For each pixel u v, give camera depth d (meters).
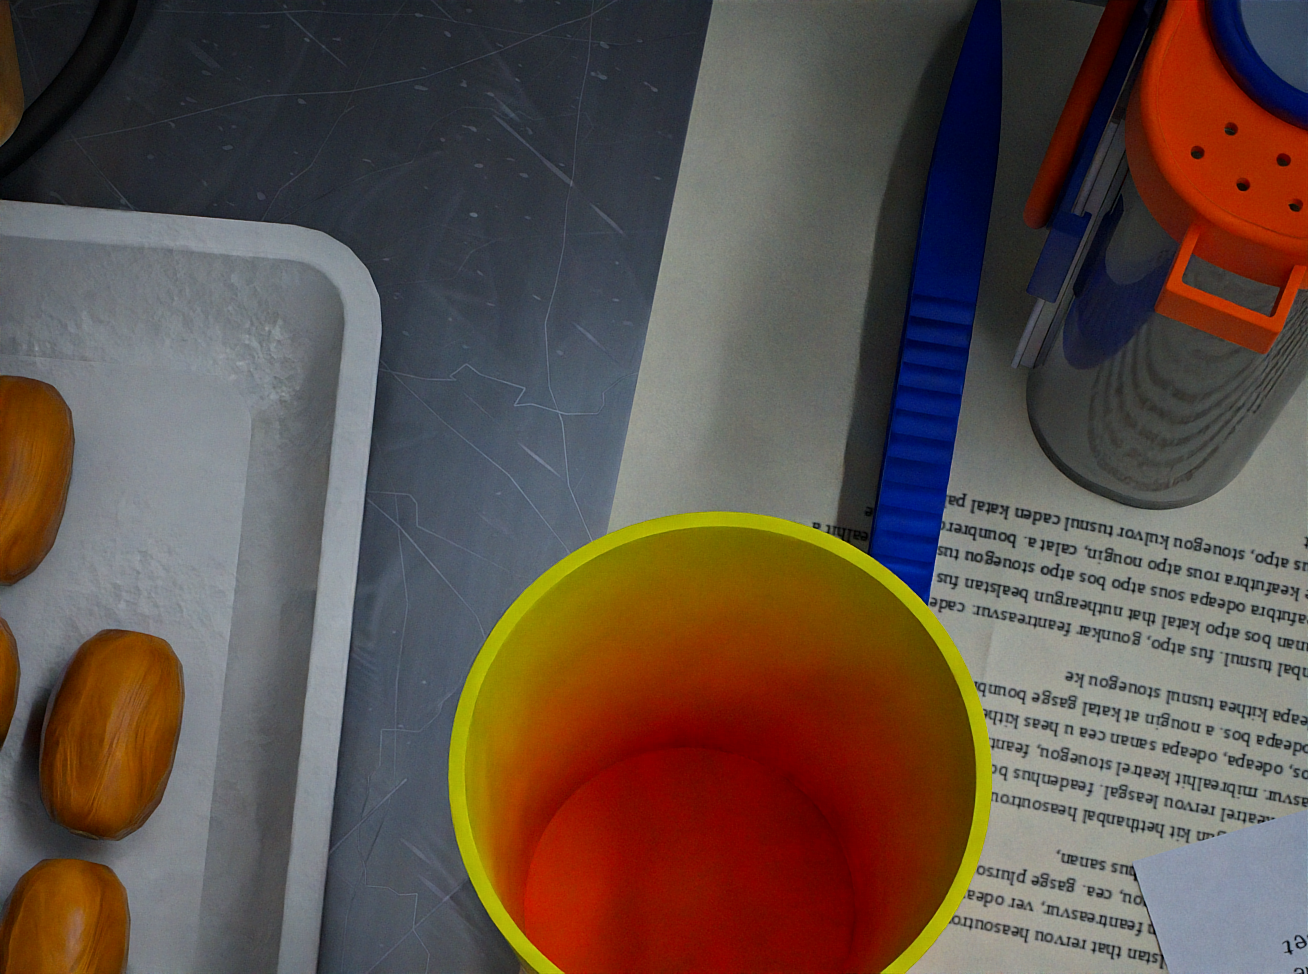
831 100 0.660
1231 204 0.509
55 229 0.632
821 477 0.647
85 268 0.638
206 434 0.645
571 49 0.662
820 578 0.528
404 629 0.642
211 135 0.659
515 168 0.658
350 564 0.622
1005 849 0.635
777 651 0.570
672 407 0.649
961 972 0.631
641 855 0.632
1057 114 0.660
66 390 0.647
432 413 0.649
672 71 0.661
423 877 0.634
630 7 0.664
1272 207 0.509
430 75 0.661
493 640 0.512
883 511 0.628
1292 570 0.645
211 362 0.647
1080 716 0.640
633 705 0.602
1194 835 0.636
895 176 0.658
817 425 0.649
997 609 0.643
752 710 0.606
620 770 0.635
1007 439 0.649
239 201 0.656
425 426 0.649
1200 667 0.642
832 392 0.650
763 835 0.633
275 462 0.642
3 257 0.637
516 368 0.651
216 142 0.658
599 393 0.650
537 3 0.664
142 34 0.662
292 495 0.638
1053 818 0.636
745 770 0.635
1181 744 0.639
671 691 0.599
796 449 0.648
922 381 0.630
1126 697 0.641
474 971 0.631
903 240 0.656
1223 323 0.512
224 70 0.661
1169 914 0.633
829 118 0.660
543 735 0.580
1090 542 0.646
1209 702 0.640
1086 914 0.633
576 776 0.625
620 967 0.629
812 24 0.663
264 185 0.657
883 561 0.628
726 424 0.649
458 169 0.658
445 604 0.643
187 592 0.640
